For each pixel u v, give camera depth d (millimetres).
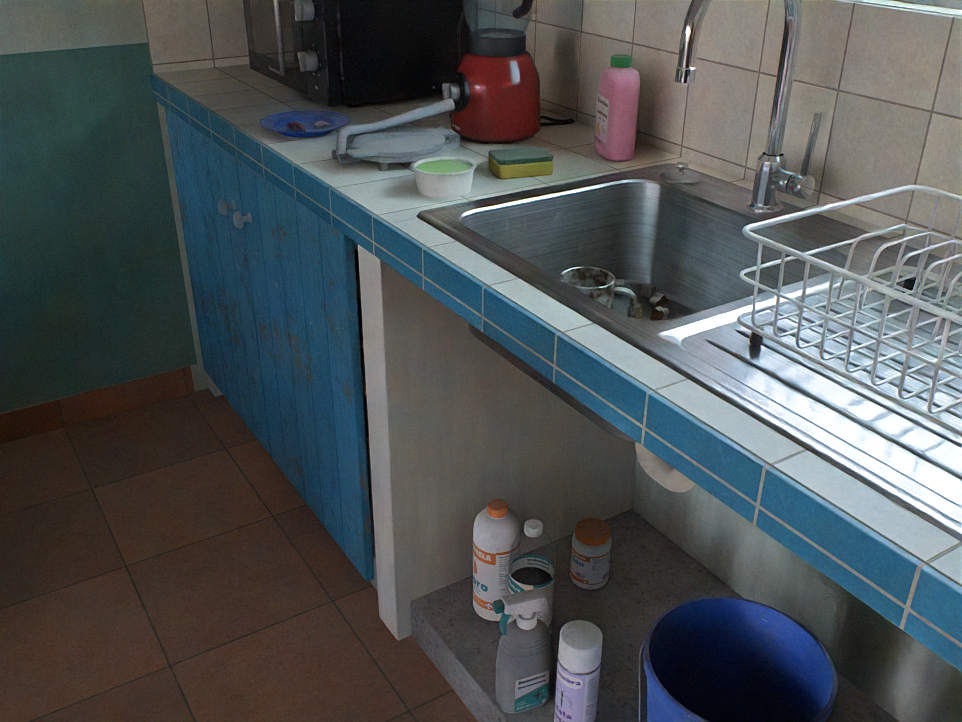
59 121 2188
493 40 1645
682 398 903
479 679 1616
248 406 2262
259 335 2031
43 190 2230
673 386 923
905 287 1127
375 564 1906
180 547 2059
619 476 1979
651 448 928
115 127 2260
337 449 1774
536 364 1074
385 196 1439
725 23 1484
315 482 1948
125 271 2415
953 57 1186
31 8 2067
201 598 1917
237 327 2169
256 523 2135
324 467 1870
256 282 1953
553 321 1052
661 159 1630
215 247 2160
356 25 1856
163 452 2388
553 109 1920
